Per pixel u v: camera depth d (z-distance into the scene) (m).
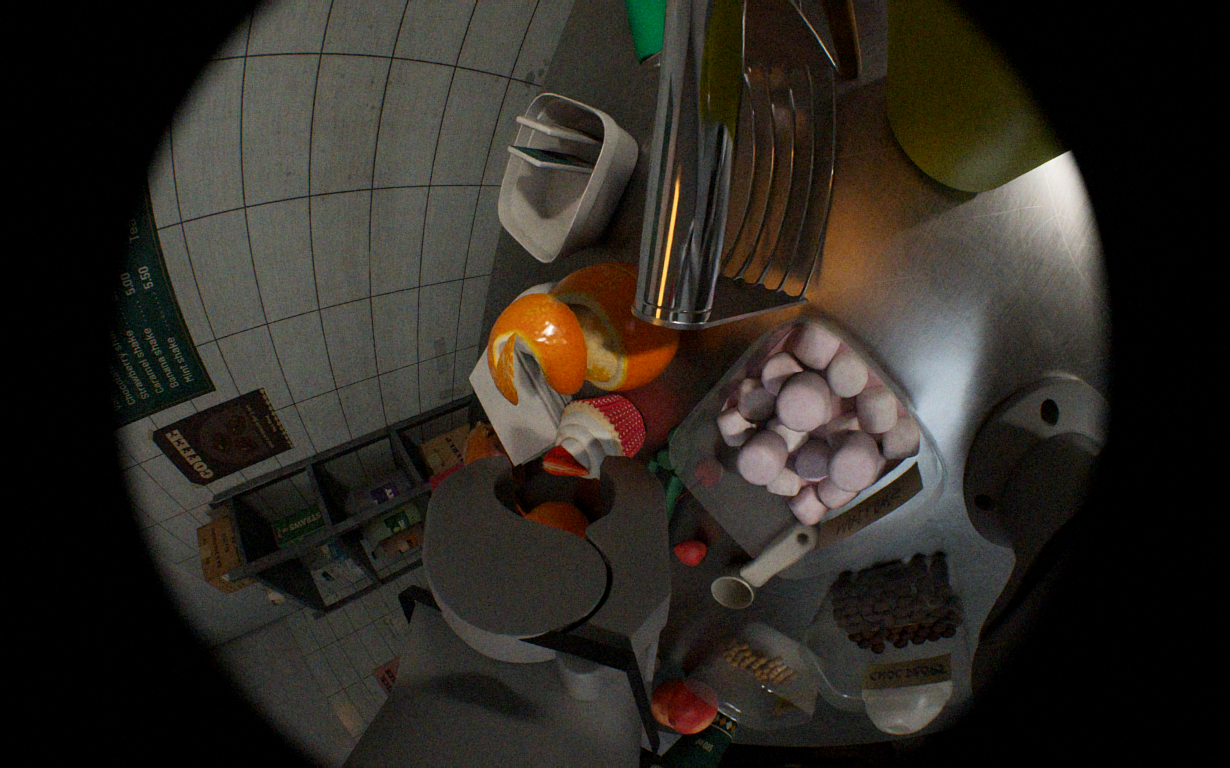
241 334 0.511
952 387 0.122
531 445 0.339
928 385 0.132
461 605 0.059
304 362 0.707
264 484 0.722
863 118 0.116
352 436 1.001
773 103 0.131
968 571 0.117
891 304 0.138
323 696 0.934
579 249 0.241
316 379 0.767
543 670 0.054
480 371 0.371
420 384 1.130
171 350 0.354
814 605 0.204
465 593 0.063
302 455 0.849
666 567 0.076
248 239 0.425
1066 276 0.064
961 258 0.105
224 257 0.396
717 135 0.066
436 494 0.106
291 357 0.664
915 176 0.109
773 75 0.136
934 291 0.120
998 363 0.101
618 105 0.205
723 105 0.063
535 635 0.054
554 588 0.068
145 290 0.253
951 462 0.127
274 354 0.616
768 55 0.099
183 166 0.227
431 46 0.455
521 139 0.220
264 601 0.962
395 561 1.849
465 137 0.679
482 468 0.138
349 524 0.798
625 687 0.053
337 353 0.784
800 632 0.217
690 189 0.071
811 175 0.141
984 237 0.094
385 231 0.694
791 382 0.143
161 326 0.314
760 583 0.214
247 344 0.536
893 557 0.157
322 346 0.731
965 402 0.118
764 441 0.161
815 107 0.130
